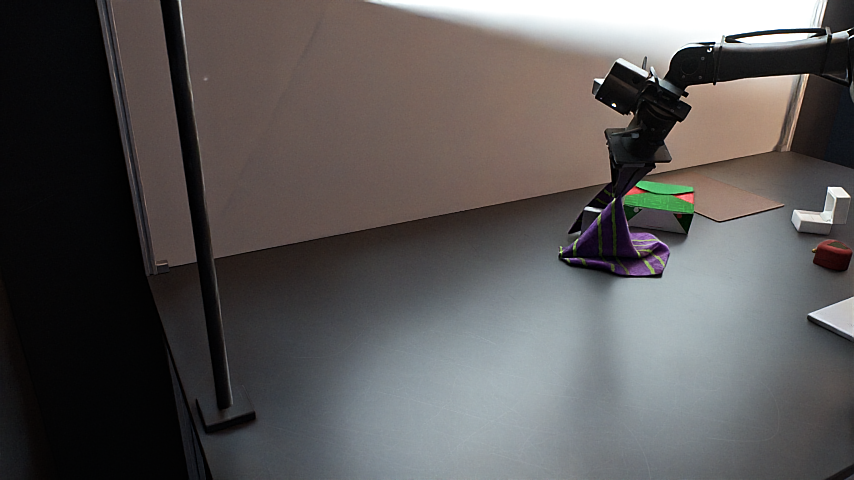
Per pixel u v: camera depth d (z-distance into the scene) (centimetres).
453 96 132.5
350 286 111.9
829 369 92.2
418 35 123.9
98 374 123.0
